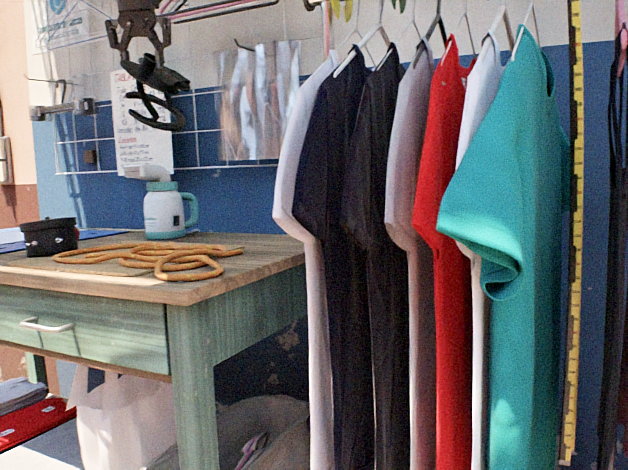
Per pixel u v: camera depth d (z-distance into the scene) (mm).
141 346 817
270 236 1277
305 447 1215
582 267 1104
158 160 1491
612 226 723
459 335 766
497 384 634
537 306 724
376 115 685
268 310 969
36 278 877
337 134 721
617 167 628
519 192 553
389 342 752
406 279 816
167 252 1004
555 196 854
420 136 715
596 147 1062
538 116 667
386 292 730
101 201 1729
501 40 1118
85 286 822
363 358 825
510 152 555
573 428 806
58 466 1172
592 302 1103
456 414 782
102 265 928
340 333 758
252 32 1391
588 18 1036
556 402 911
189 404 788
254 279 872
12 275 908
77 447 1259
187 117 1524
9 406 1482
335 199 729
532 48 656
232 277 819
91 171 1687
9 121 1902
